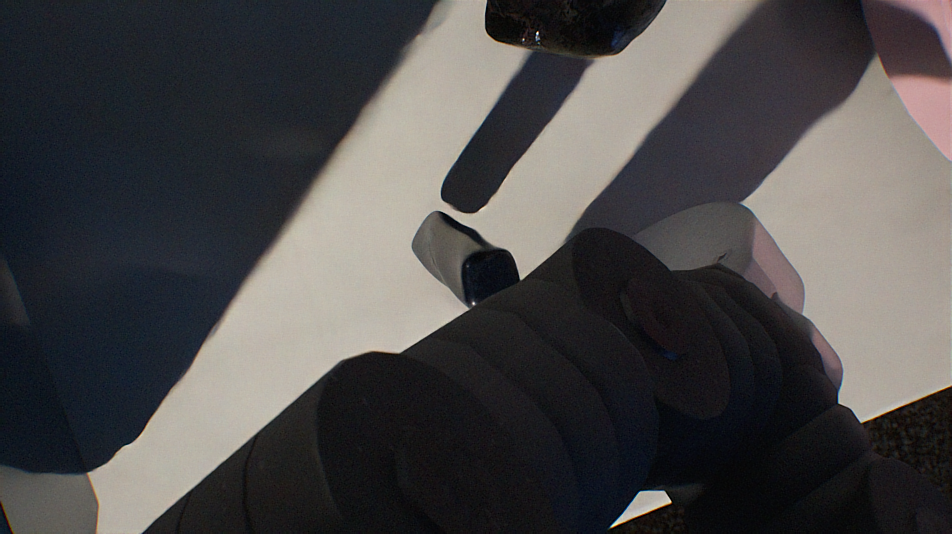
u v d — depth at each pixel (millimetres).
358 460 84
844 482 129
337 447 84
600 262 118
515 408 98
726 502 130
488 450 93
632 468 109
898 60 254
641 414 110
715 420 123
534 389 101
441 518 86
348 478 83
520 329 105
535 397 101
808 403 131
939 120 254
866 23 259
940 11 234
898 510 129
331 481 82
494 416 95
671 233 250
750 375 127
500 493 91
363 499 83
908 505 131
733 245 231
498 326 104
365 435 86
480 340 102
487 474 91
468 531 87
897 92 262
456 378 97
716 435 125
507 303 108
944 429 1132
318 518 82
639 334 115
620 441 107
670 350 116
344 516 81
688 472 126
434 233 242
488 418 95
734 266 225
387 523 83
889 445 1125
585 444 102
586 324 111
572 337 108
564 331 108
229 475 88
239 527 85
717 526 131
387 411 88
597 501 103
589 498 102
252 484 86
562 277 115
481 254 219
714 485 131
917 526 129
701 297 129
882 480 130
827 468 129
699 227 245
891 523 127
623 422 107
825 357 209
